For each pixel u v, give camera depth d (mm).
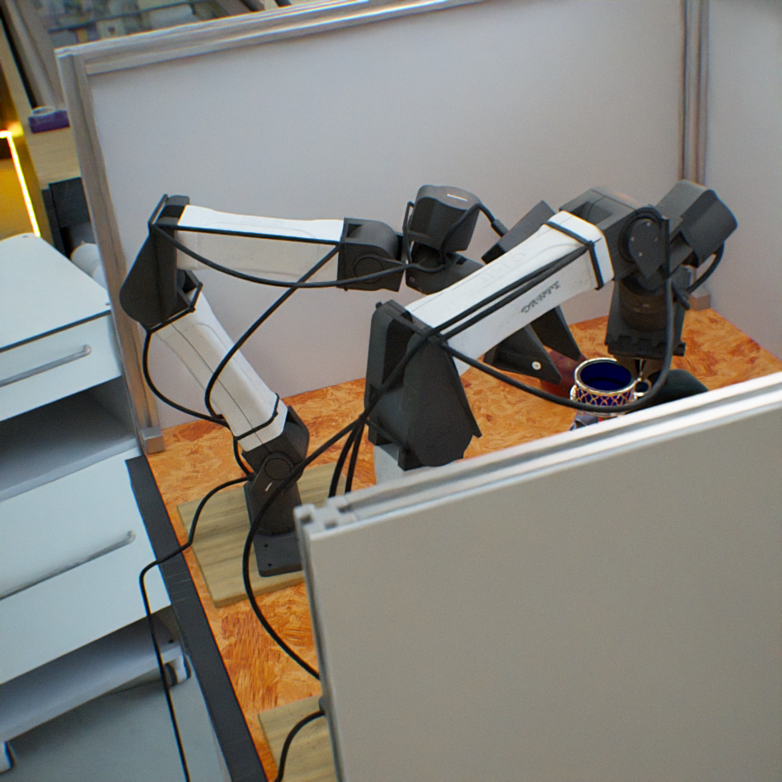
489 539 802
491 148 1953
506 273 1187
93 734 2675
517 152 1971
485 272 1196
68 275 2436
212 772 2558
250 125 1816
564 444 821
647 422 835
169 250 1486
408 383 1159
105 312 2298
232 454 1906
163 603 2637
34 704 2593
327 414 1976
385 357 1190
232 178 1841
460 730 867
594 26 1920
